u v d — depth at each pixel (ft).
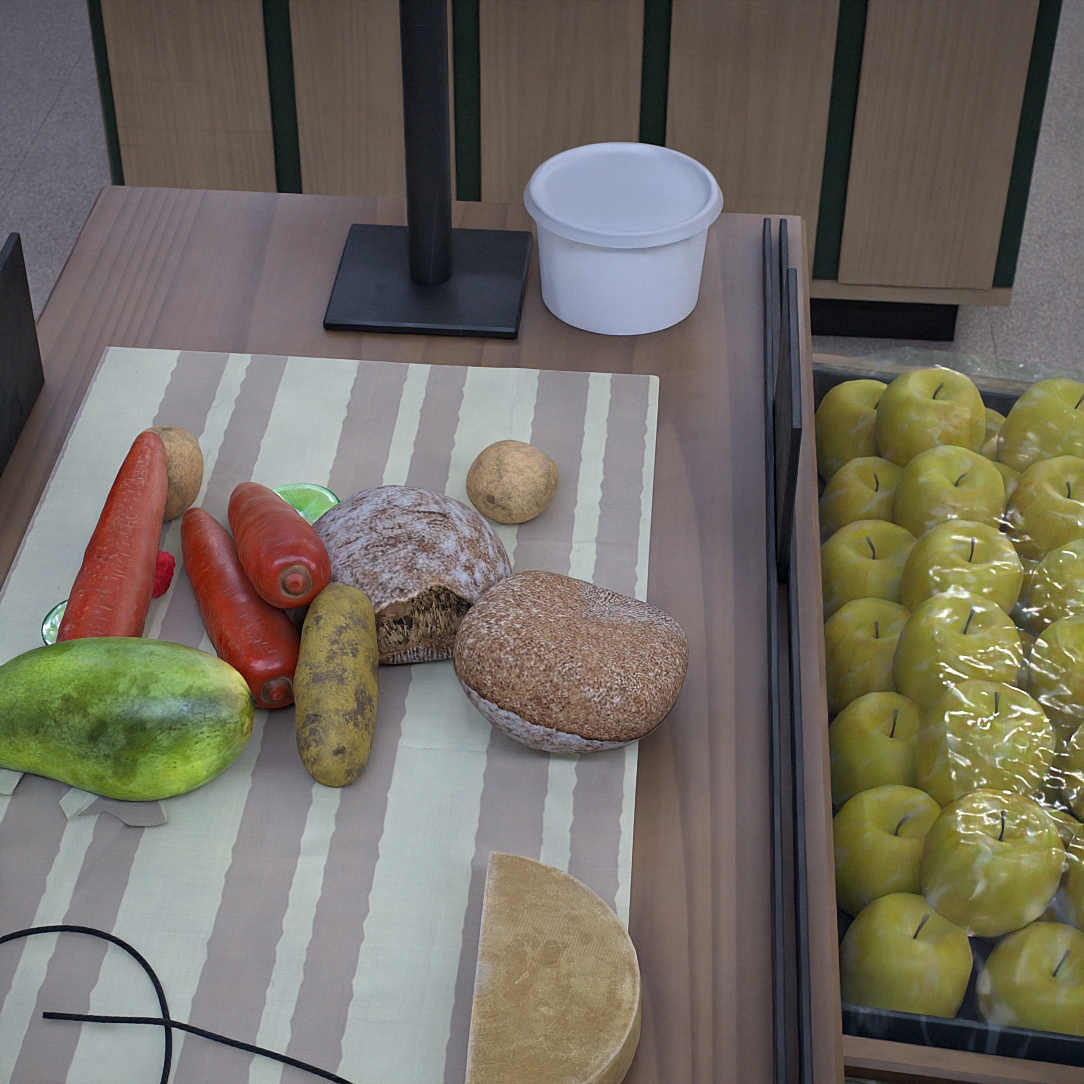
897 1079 3.282
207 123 9.268
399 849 3.154
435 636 3.412
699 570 3.678
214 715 3.130
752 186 9.255
